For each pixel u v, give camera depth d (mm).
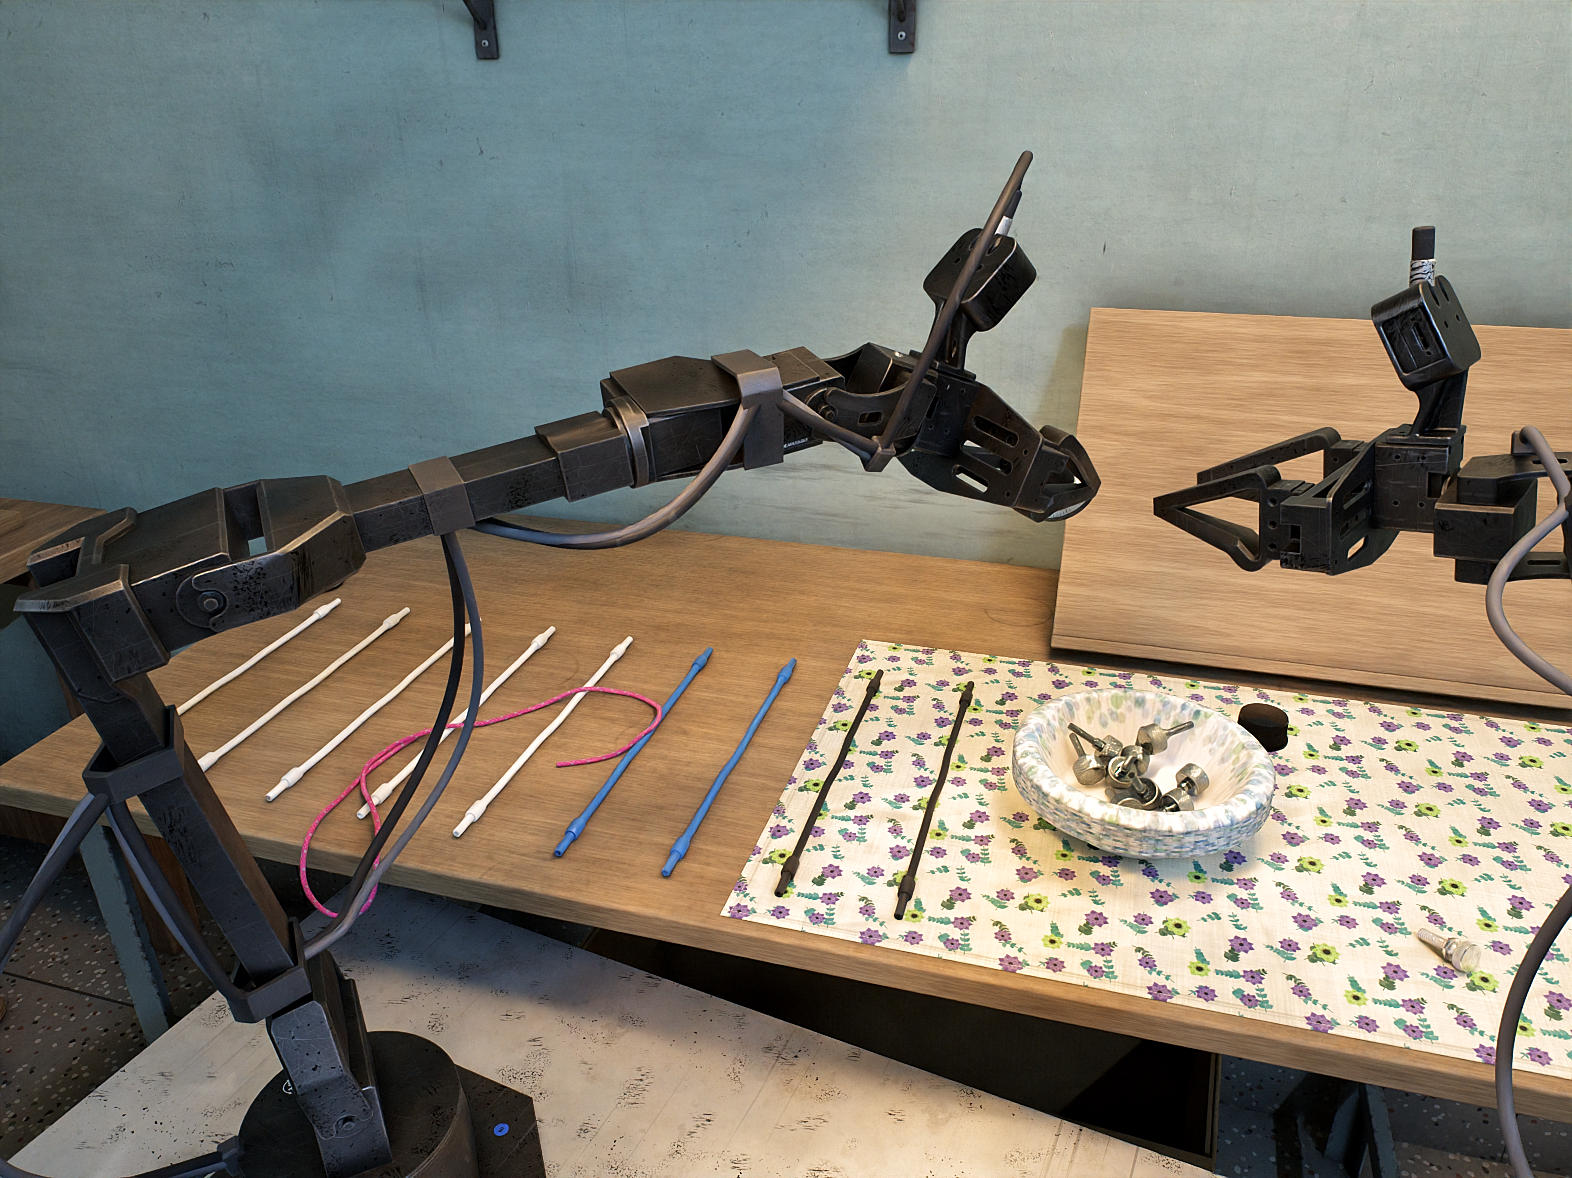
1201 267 1151
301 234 1431
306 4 1305
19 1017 1743
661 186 1275
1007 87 1135
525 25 1244
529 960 894
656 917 801
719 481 1406
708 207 1270
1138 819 786
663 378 600
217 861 555
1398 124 1053
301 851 881
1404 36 1024
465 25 1263
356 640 1175
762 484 1391
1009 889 817
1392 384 1074
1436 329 547
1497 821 876
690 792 930
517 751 987
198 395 1580
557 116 1276
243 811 916
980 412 656
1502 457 562
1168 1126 1339
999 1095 1413
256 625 1209
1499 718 1006
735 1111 765
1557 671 435
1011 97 1137
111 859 1016
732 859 853
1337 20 1034
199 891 557
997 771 947
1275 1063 702
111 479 1692
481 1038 824
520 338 1403
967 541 1345
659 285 1324
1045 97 1129
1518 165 1040
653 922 804
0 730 2015
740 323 1315
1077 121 1129
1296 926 778
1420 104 1042
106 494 1708
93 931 1911
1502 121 1030
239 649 1162
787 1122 756
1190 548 1100
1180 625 1093
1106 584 1115
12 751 2029
